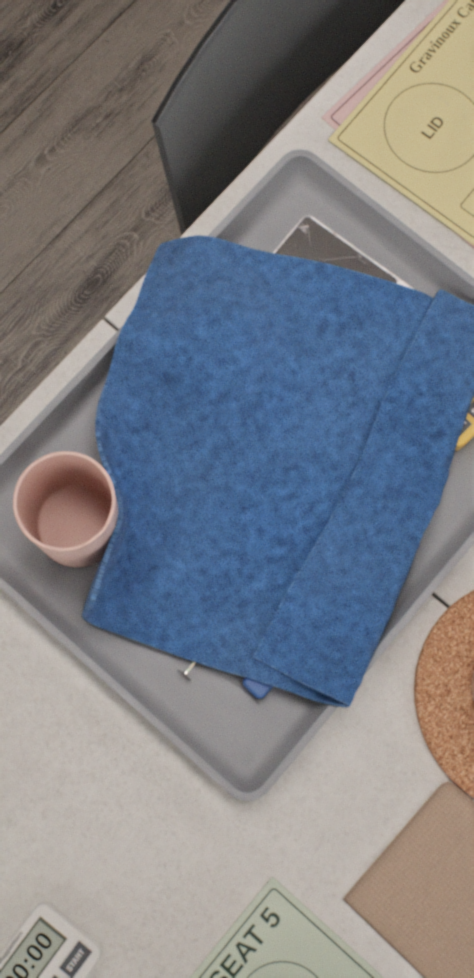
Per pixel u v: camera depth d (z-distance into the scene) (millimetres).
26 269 1813
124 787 918
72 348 1784
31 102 1882
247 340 950
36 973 867
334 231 1029
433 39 1074
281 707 932
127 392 966
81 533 949
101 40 1909
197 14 1922
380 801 917
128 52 1904
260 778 909
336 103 1059
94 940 883
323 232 1006
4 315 1795
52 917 876
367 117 1055
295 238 1004
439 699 926
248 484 964
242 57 1072
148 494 958
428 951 889
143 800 916
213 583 945
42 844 907
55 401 966
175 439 958
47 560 958
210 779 920
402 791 919
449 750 917
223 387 948
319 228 1007
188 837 909
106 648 942
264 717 930
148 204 1841
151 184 1849
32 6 1923
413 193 1038
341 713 933
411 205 1037
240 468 967
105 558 893
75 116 1876
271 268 991
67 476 932
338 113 1057
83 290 1806
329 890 901
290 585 946
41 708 932
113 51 1905
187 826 911
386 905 896
